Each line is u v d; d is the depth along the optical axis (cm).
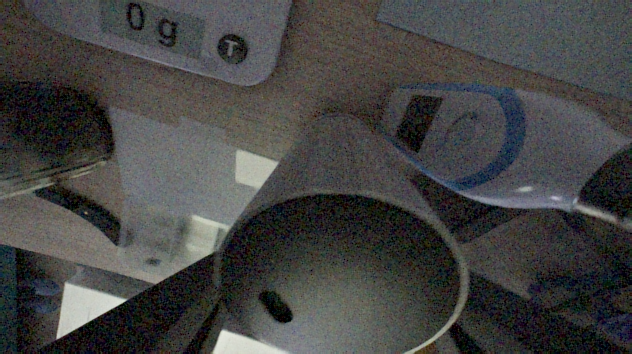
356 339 6.1
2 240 25.9
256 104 19.0
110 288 28.5
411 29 16.3
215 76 16.8
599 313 16.6
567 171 5.8
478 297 5.7
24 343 158.7
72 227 24.7
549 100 6.2
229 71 16.6
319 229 5.0
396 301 5.6
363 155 7.3
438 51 16.7
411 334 5.9
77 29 16.4
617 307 15.7
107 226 23.6
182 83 18.8
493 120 6.8
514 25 15.8
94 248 25.5
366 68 17.5
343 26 16.7
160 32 16.0
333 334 6.1
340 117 15.6
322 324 6.0
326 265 5.4
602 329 15.9
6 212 24.6
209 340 6.4
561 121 5.9
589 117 5.9
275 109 19.0
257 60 16.2
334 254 5.2
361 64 17.4
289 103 18.8
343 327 6.0
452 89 9.0
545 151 6.0
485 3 15.5
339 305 5.7
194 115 19.7
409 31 16.4
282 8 15.0
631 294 16.1
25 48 18.9
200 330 6.3
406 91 13.9
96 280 28.8
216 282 5.9
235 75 16.6
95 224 23.6
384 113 17.2
